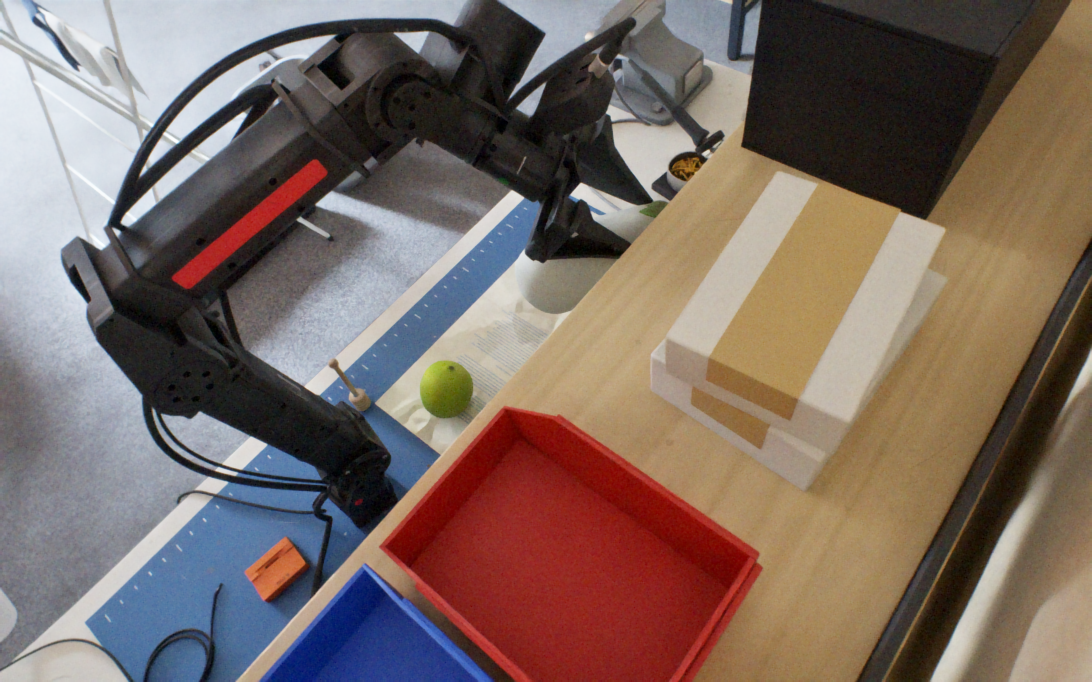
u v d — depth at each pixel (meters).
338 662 0.380
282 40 0.418
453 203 2.354
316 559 0.798
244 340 2.136
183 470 1.915
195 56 3.019
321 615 0.364
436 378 0.826
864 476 0.405
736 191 0.536
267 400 0.583
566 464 0.413
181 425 1.995
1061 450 0.463
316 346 2.092
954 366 0.435
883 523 0.389
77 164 2.709
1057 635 0.305
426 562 0.404
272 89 0.471
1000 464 0.630
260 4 3.187
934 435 0.413
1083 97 0.546
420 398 0.896
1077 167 0.509
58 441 2.015
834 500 0.399
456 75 0.498
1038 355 0.411
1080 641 0.285
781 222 0.406
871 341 0.356
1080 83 0.554
